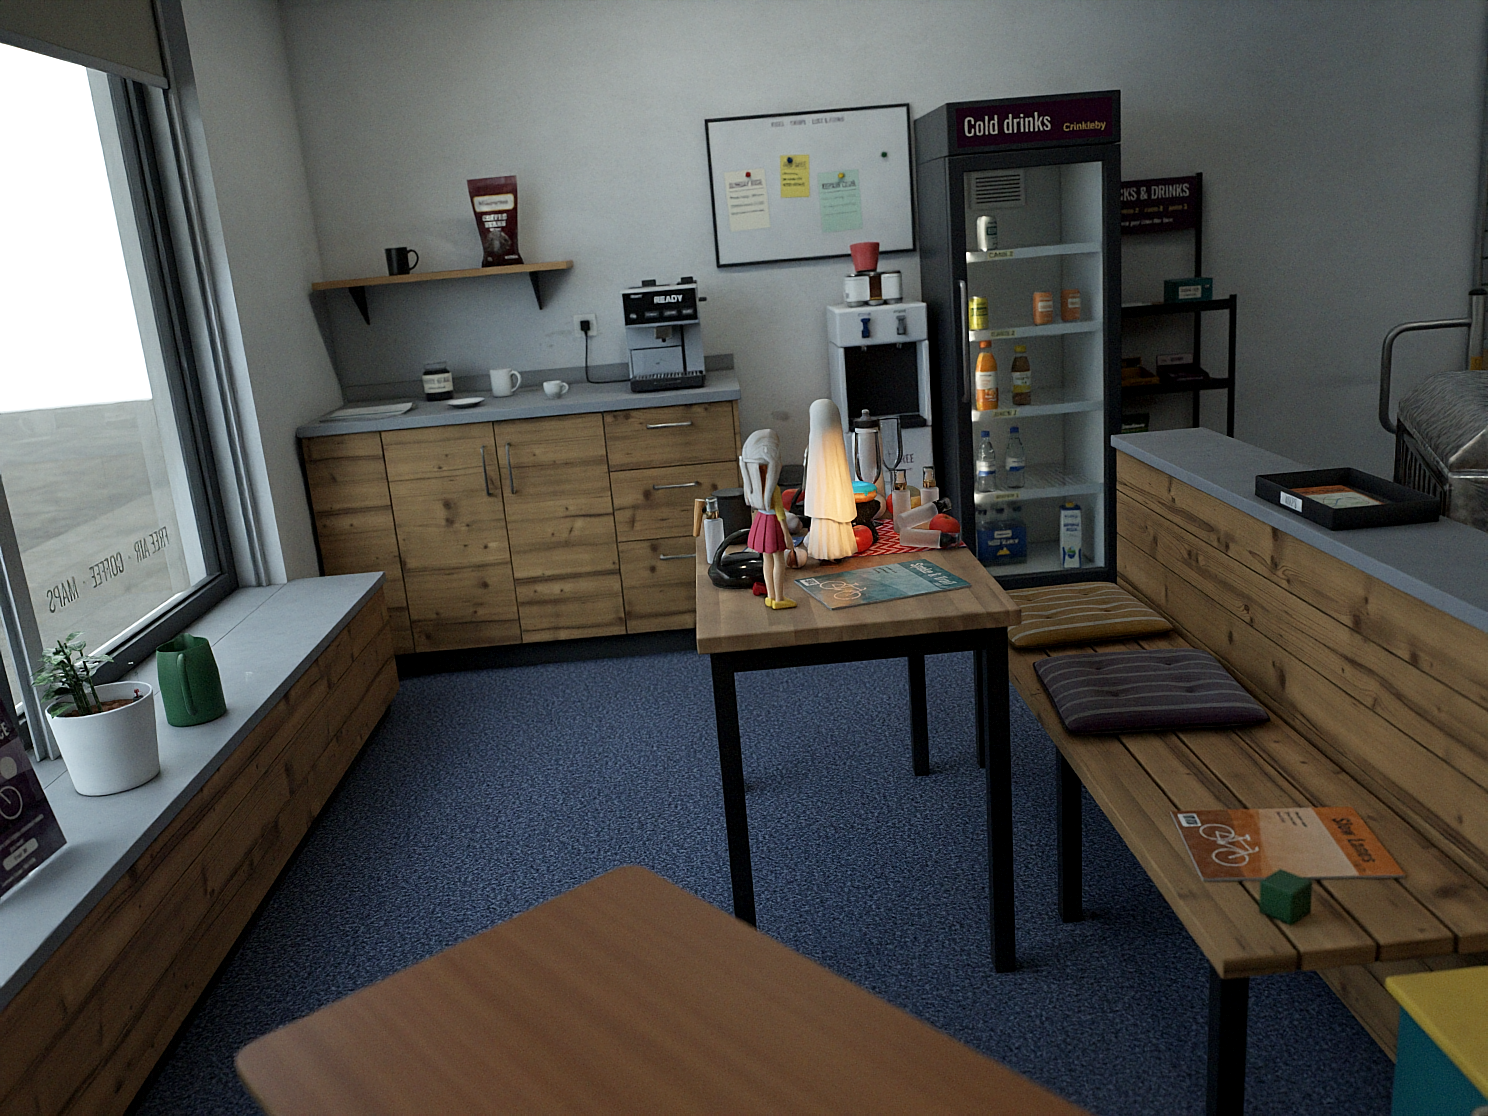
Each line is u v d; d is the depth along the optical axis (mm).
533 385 4527
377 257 4400
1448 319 4326
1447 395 2555
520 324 4485
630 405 3957
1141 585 2972
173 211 3479
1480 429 2204
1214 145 4430
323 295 4398
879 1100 969
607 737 3576
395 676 3873
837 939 2463
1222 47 4343
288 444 3898
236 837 2549
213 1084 2170
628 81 4285
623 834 2978
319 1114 1005
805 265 4477
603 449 4016
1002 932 2285
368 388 4503
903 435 4282
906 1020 1064
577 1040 1074
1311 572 2102
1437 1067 1432
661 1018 1095
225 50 3640
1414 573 1791
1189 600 2672
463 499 4038
